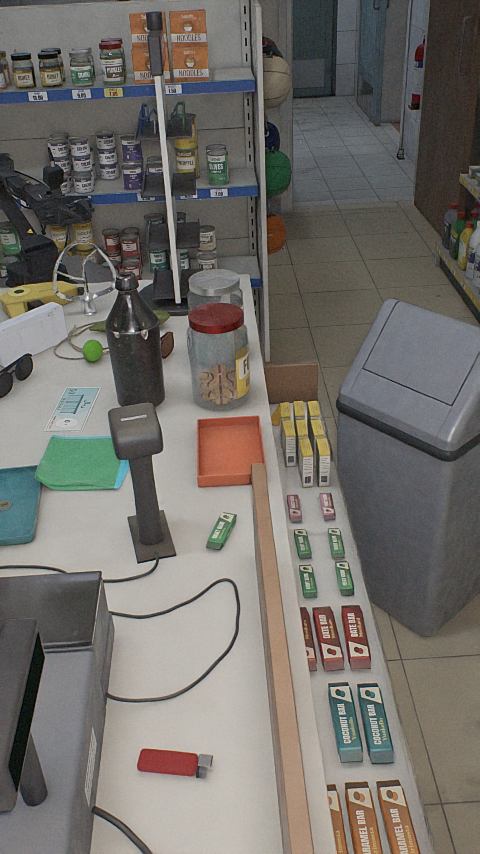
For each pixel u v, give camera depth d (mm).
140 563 1119
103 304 1869
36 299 1840
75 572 1109
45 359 1649
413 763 1855
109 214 3145
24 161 3021
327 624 1273
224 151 2870
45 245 2319
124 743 878
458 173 4322
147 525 1129
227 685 937
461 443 1826
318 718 1151
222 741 875
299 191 5588
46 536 1177
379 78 6838
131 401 1450
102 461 1324
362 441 2015
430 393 1857
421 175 4992
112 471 1299
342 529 1494
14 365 1584
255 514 972
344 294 4088
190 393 1508
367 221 5004
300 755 678
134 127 2973
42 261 2291
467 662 2091
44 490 1271
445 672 2067
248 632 1004
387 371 1939
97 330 1734
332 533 1466
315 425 1651
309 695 921
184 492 1251
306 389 1865
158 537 1143
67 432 1412
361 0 7339
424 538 1989
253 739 875
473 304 3780
